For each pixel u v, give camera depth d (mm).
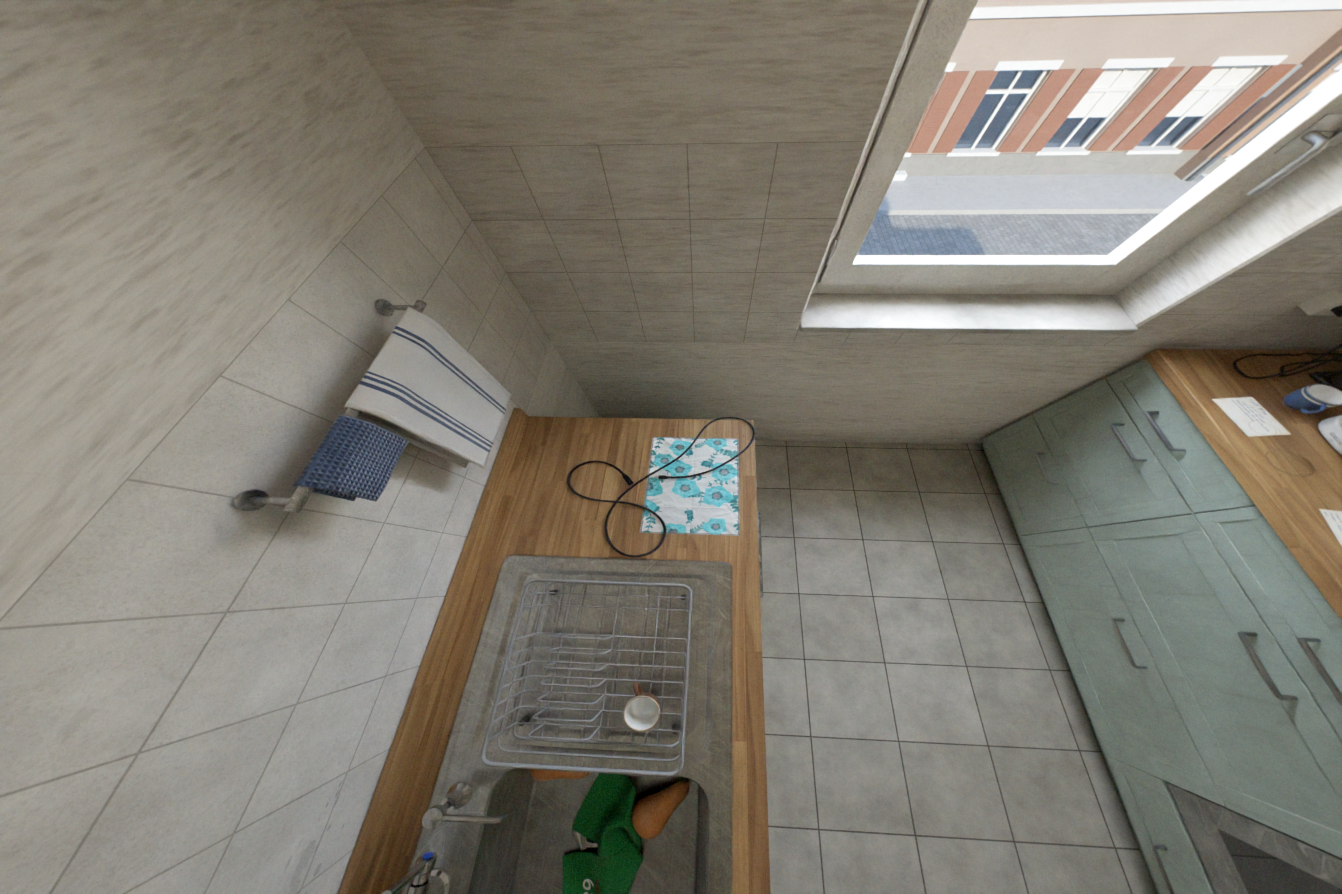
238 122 407
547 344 1192
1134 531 1175
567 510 906
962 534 1714
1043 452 1503
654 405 1646
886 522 1751
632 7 493
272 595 456
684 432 1010
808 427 1825
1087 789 1267
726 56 536
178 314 367
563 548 859
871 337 1139
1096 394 1306
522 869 719
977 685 1423
